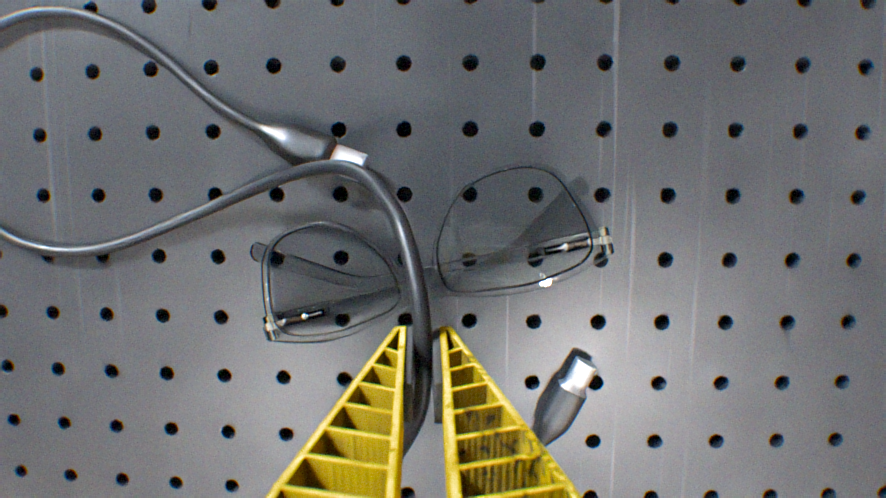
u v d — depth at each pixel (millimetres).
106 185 262
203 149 258
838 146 244
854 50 238
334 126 258
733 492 264
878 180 244
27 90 259
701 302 255
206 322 267
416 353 170
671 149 248
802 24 238
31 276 269
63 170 262
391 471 112
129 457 278
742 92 243
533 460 117
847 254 249
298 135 243
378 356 159
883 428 257
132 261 266
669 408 261
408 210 256
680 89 244
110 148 260
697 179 248
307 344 266
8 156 263
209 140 257
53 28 255
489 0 244
